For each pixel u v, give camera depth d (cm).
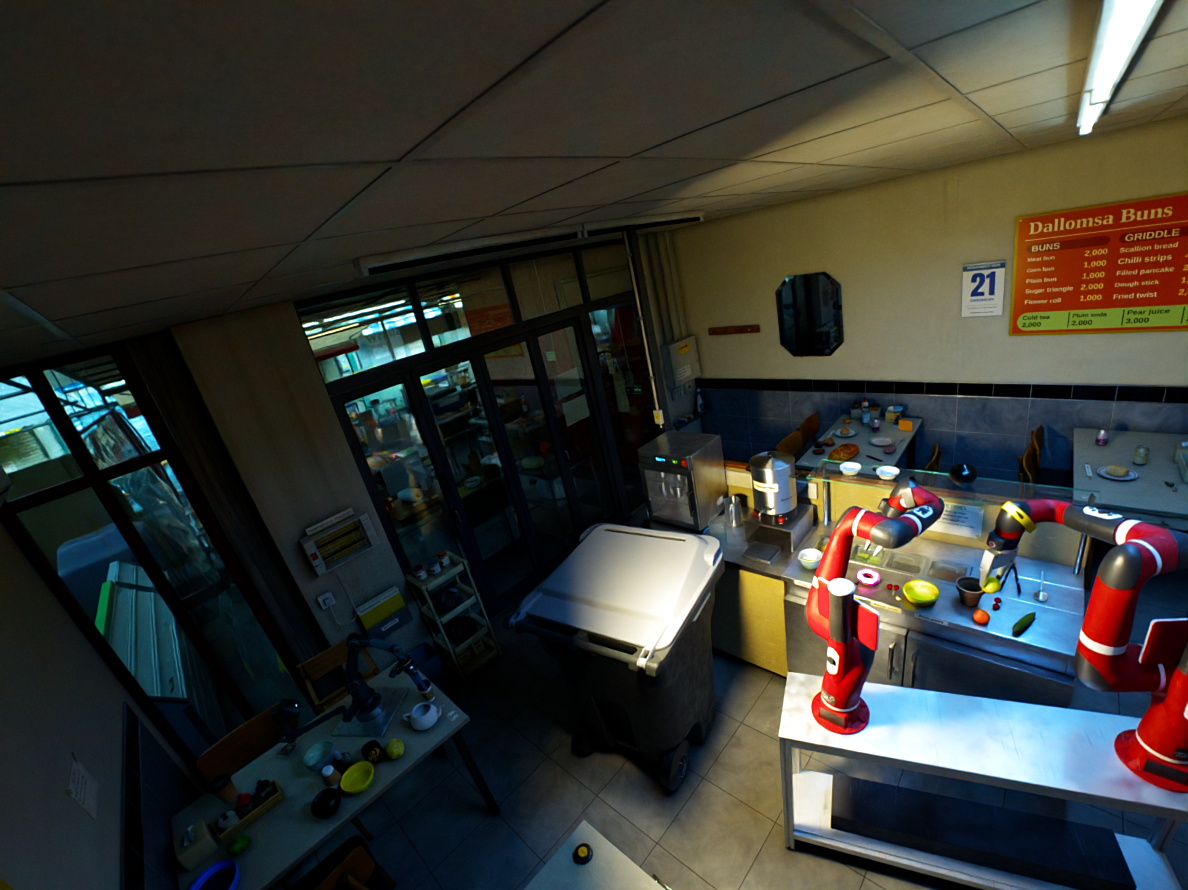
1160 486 253.0
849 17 54.8
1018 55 82.9
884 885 179.4
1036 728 150.4
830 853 194.7
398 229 135.1
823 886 184.3
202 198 67.5
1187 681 117.4
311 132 55.9
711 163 144.4
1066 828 162.1
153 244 82.9
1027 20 65.6
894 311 392.5
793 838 194.8
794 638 254.3
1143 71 113.6
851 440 401.0
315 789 195.0
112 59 32.9
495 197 126.0
